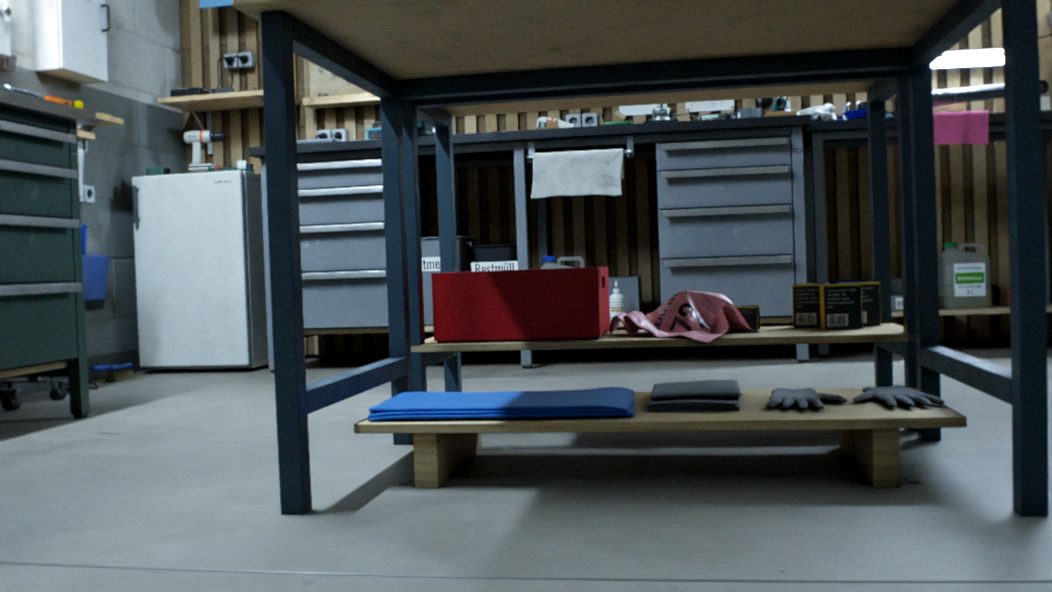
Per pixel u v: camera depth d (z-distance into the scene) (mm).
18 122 2590
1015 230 1409
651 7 1650
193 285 4071
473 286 2338
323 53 1754
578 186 3661
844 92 2560
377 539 1439
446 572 1270
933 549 1280
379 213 3900
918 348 2047
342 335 4587
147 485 1867
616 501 1622
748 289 3672
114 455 2202
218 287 4052
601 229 4371
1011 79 1399
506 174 4449
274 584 1240
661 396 1824
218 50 4645
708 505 1571
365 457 2091
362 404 2945
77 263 2821
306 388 1632
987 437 2041
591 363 3945
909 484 1653
